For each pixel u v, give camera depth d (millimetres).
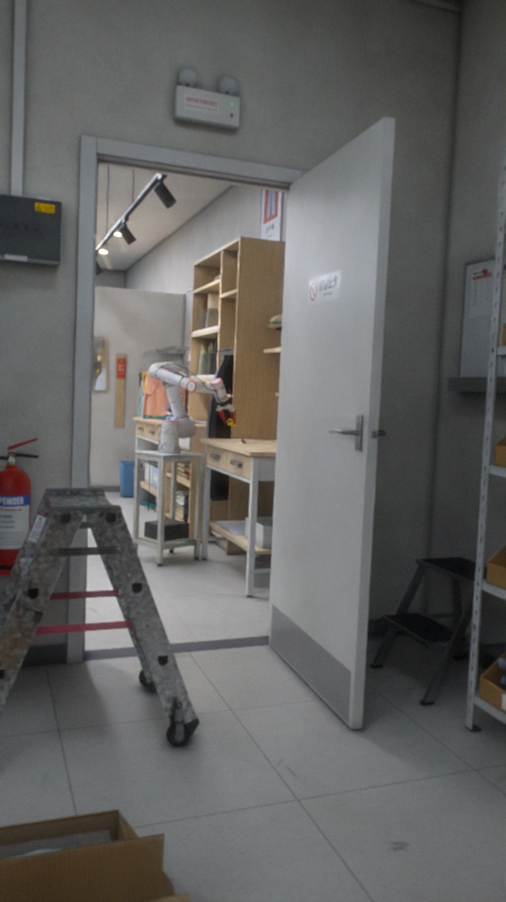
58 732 2386
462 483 3321
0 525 2706
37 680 2796
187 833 1872
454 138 3425
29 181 2797
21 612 2165
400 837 1895
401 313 3409
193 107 2946
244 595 4094
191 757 2261
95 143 2857
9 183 2773
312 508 2844
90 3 2824
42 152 2805
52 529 2177
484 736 2491
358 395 2482
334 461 2658
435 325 3479
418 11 3318
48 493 2545
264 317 5048
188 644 3265
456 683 2951
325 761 2273
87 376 2917
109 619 3568
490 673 2507
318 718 2574
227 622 3601
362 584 2450
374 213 2398
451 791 2130
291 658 3022
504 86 3096
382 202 2364
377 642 3403
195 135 3006
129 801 2006
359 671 2472
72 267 2877
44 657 2948
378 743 2407
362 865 1775
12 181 2757
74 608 2971
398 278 3389
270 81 3100
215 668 2996
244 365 5024
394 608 3523
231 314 5388
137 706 2606
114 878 1144
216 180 3105
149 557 4915
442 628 2921
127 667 2966
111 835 1587
